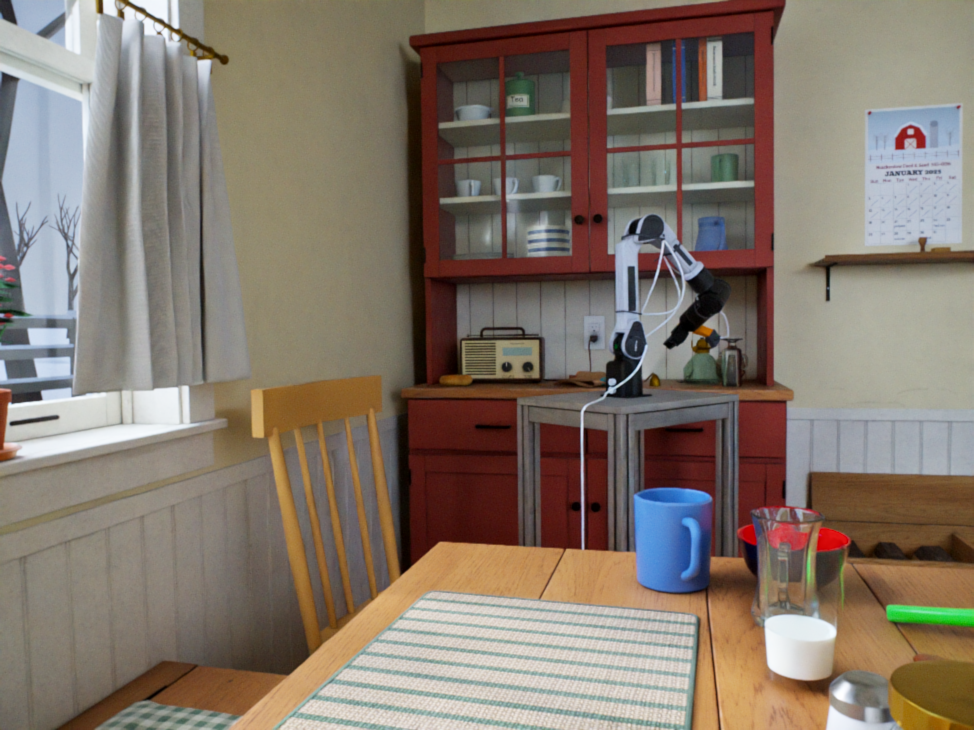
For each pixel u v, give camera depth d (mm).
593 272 2332
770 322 2215
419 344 2683
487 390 2276
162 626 1341
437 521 2353
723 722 540
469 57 2372
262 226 1671
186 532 1409
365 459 2219
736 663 635
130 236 1152
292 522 1383
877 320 2430
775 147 2479
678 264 1811
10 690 1030
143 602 1296
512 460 2278
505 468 2285
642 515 820
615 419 1624
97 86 1102
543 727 533
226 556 1535
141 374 1164
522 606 770
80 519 1146
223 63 1409
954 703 311
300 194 1839
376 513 2298
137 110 1137
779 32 2458
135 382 1168
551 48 2309
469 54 2371
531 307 2674
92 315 1114
